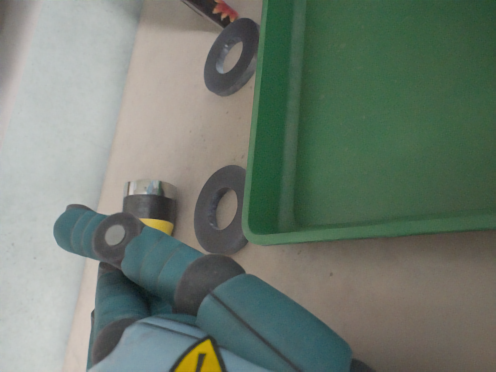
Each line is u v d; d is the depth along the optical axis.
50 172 0.405
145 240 0.107
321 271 0.214
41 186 0.399
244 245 0.259
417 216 0.182
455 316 0.164
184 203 0.318
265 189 0.233
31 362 0.384
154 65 0.419
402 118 0.200
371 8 0.231
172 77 0.384
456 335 0.162
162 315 0.096
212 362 0.080
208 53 0.334
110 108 0.452
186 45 0.380
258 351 0.081
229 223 0.275
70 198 0.417
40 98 0.403
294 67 0.261
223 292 0.092
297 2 0.273
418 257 0.180
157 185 0.304
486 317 0.156
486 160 0.168
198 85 0.347
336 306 0.202
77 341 0.388
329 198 0.219
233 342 0.083
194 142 0.330
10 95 0.385
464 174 0.173
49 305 0.398
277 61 0.255
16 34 0.392
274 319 0.085
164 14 0.432
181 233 0.311
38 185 0.397
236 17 0.327
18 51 0.392
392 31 0.217
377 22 0.225
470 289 0.162
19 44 0.393
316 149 0.234
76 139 0.425
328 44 0.248
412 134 0.194
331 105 0.234
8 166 0.380
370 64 0.222
